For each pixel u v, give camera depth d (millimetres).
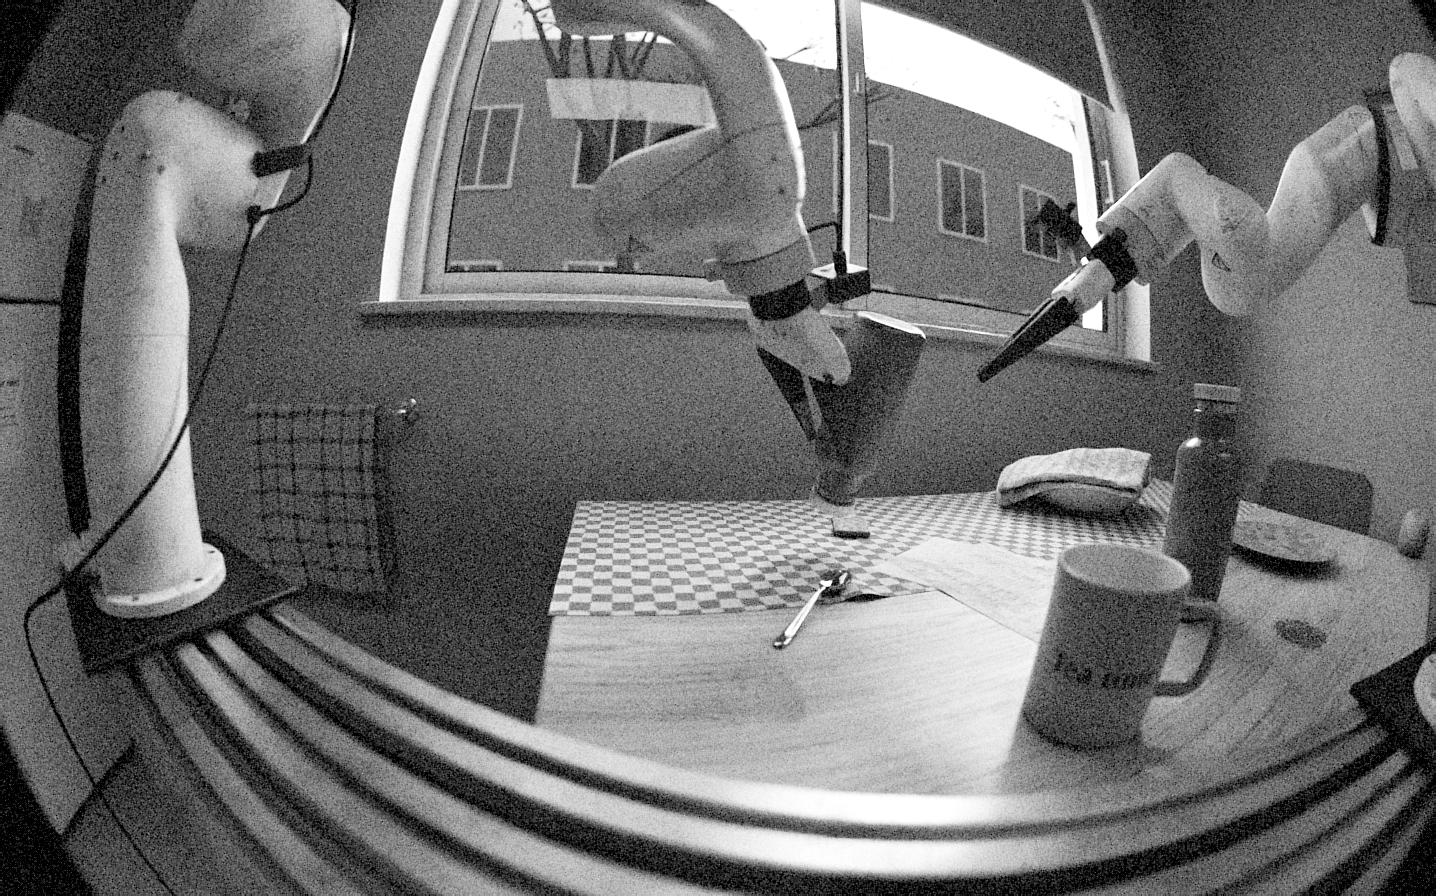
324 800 105
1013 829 128
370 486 735
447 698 189
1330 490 653
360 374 774
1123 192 1199
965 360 1027
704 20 233
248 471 724
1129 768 177
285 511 697
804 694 289
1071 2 1079
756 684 298
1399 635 138
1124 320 1266
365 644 814
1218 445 310
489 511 854
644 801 157
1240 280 293
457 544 846
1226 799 95
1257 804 83
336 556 731
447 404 820
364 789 124
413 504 820
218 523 708
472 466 840
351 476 724
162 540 163
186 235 185
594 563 483
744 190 269
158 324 158
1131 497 595
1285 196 268
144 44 397
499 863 109
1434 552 324
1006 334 1162
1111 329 1260
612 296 960
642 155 304
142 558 146
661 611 394
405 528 820
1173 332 1205
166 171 135
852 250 1058
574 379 866
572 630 350
